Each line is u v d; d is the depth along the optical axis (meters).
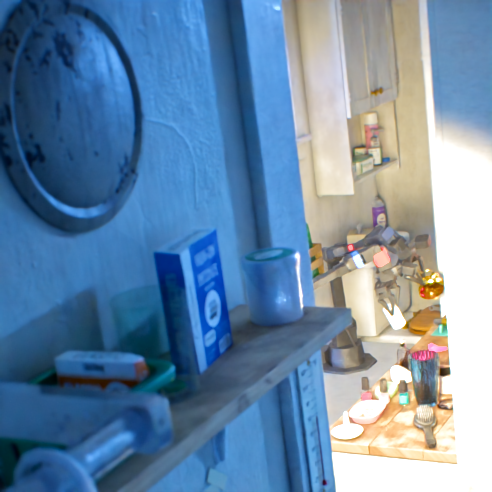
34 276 0.980
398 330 5.147
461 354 2.511
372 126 5.142
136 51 1.097
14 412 0.705
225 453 1.286
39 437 0.703
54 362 1.012
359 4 4.695
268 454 1.405
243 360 1.118
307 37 4.623
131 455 0.920
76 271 1.033
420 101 5.230
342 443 2.901
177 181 1.178
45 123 0.959
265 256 1.212
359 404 3.078
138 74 1.103
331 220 5.038
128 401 0.659
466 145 2.321
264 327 1.213
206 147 1.227
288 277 1.202
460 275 2.439
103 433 0.632
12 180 0.943
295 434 1.431
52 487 0.584
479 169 2.328
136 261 1.119
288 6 4.501
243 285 1.321
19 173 0.944
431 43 2.279
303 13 4.591
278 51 1.323
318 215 4.912
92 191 1.027
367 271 4.955
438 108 2.324
